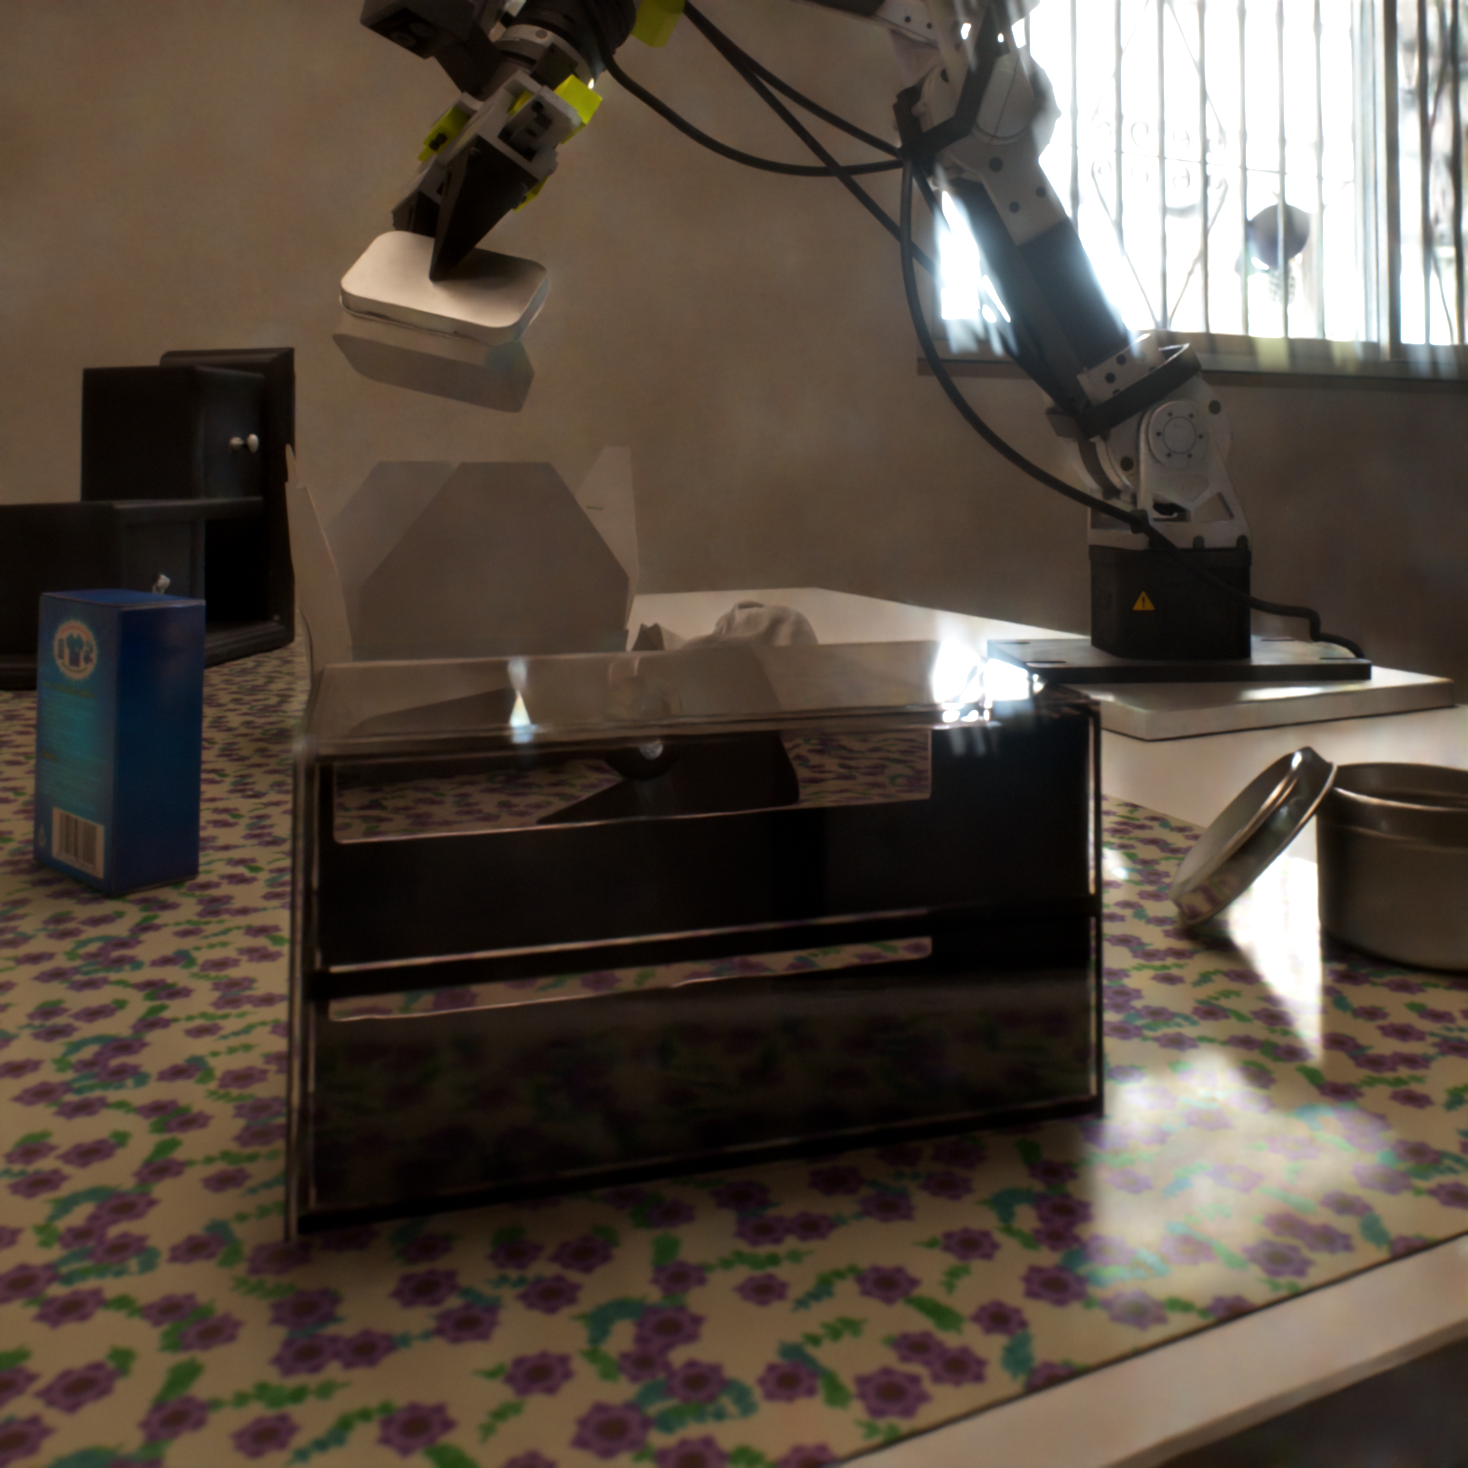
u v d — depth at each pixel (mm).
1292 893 464
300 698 840
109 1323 231
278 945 412
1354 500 2856
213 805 579
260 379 1074
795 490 2281
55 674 488
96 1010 363
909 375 2388
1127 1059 334
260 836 531
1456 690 2969
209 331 1891
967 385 2441
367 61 2000
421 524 613
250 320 1915
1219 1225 262
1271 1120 303
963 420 2434
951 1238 257
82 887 467
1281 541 2760
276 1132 297
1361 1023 356
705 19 851
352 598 788
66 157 1822
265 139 1933
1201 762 671
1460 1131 299
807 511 2289
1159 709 724
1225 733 743
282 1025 353
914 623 1248
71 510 889
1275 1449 213
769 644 946
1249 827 406
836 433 2319
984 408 2455
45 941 415
